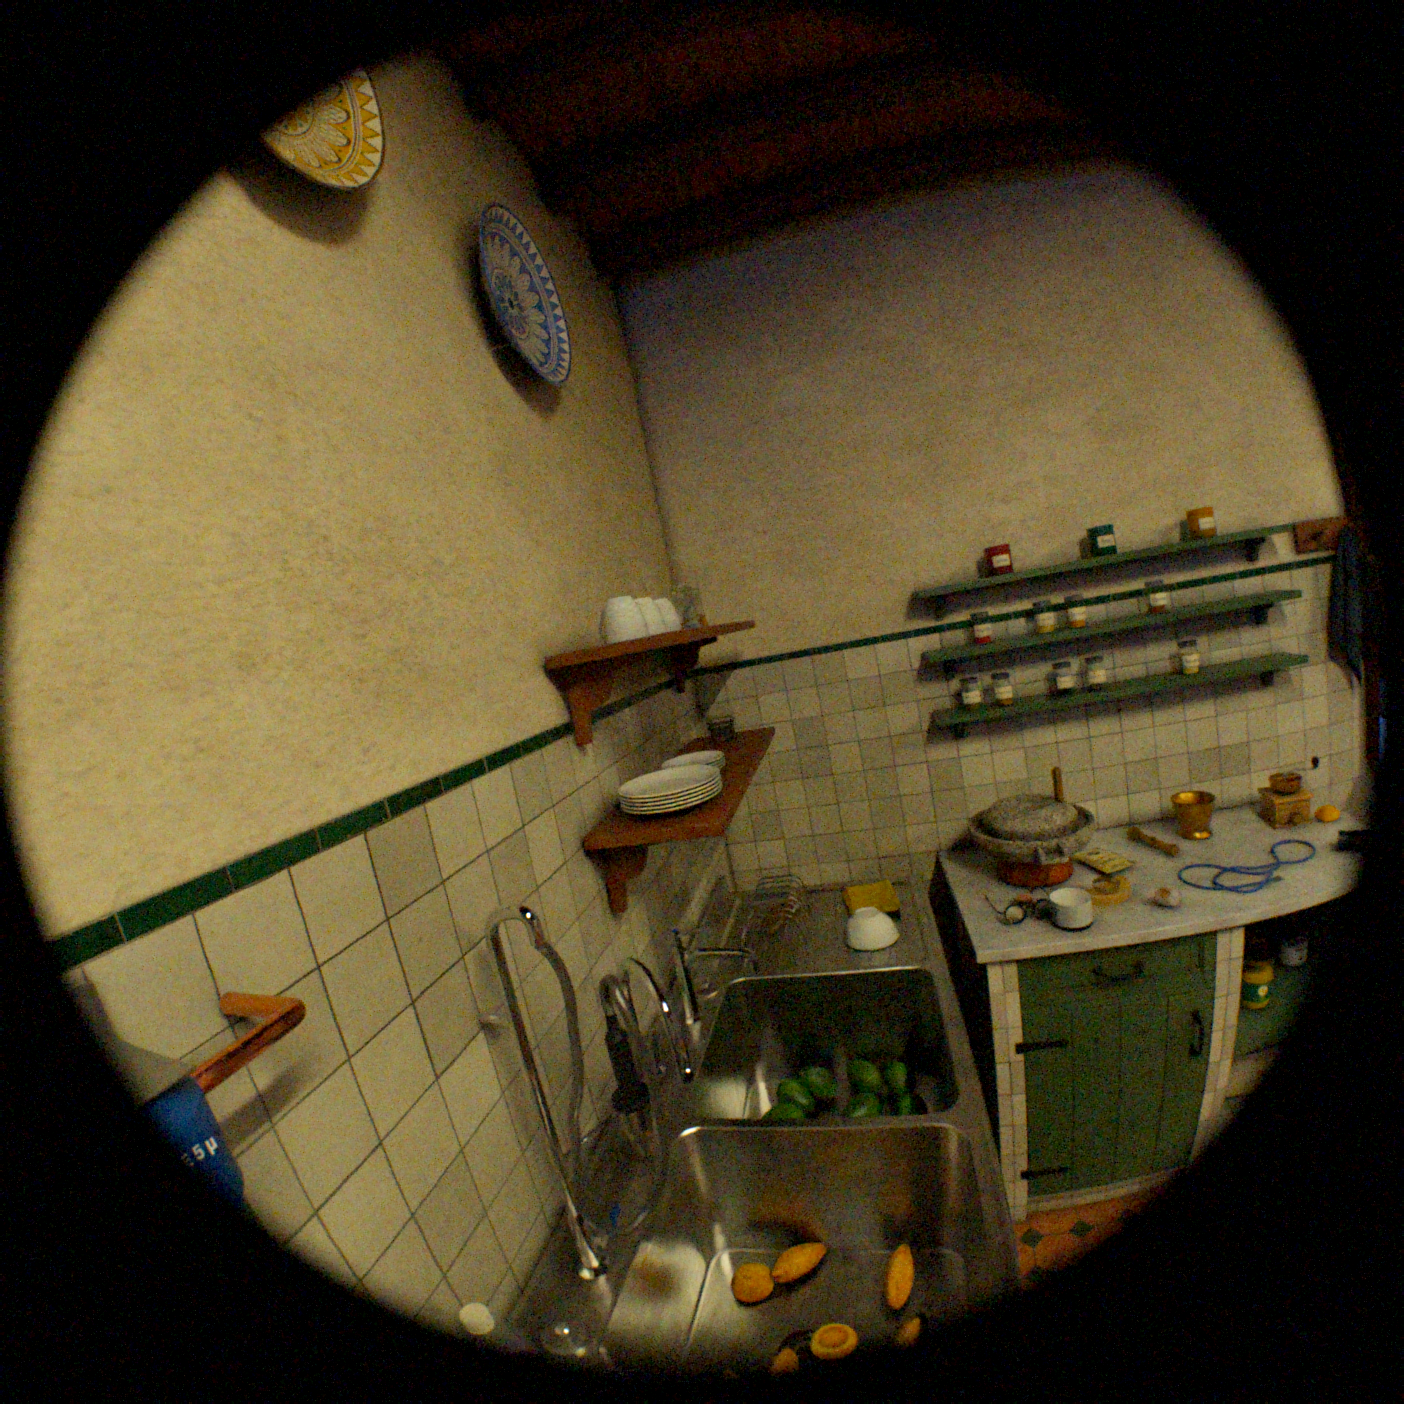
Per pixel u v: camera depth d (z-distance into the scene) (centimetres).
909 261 174.4
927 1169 89.9
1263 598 150.2
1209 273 152.1
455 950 72.0
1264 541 153.2
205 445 50.2
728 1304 87.8
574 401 143.2
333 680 61.9
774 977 142.5
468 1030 71.0
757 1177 97.3
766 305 186.4
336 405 67.4
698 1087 112.5
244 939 46.5
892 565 187.0
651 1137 79.7
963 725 183.1
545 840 97.0
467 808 79.5
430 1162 59.8
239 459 53.7
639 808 108.9
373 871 62.1
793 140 145.3
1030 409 171.8
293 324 61.8
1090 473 169.9
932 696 188.4
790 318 185.2
